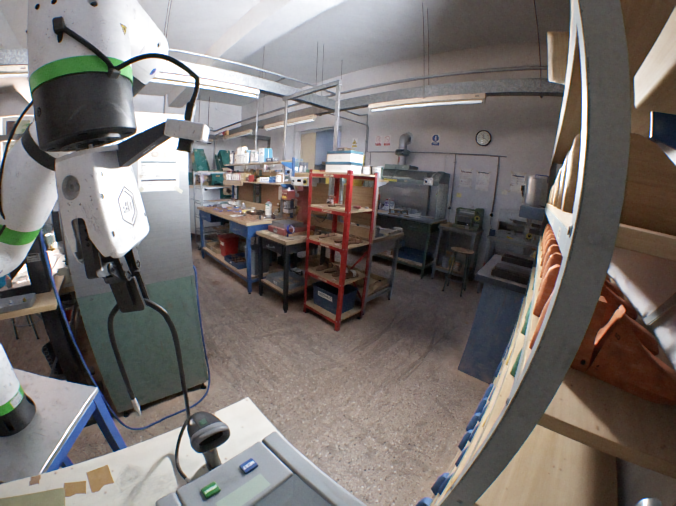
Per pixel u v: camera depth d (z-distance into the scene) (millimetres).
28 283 944
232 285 3345
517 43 2593
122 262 228
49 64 130
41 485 239
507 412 209
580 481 201
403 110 4284
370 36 3387
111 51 162
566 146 721
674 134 51
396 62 4163
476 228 3346
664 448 83
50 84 138
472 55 3149
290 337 2307
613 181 129
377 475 1046
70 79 144
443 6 2316
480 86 2167
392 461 1122
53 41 125
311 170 2395
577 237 158
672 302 218
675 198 124
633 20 111
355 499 235
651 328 280
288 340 2260
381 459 1141
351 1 2541
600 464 210
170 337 1368
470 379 1706
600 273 144
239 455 291
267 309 2790
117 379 1173
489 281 1586
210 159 7843
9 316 766
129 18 180
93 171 177
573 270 163
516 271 1502
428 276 3935
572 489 195
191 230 5573
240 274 3242
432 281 3730
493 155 3276
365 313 2786
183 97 5606
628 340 179
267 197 3851
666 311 242
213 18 2912
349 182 2081
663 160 133
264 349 2110
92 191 177
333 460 1147
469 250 3198
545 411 183
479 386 1618
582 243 155
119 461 350
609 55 106
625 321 186
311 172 2399
